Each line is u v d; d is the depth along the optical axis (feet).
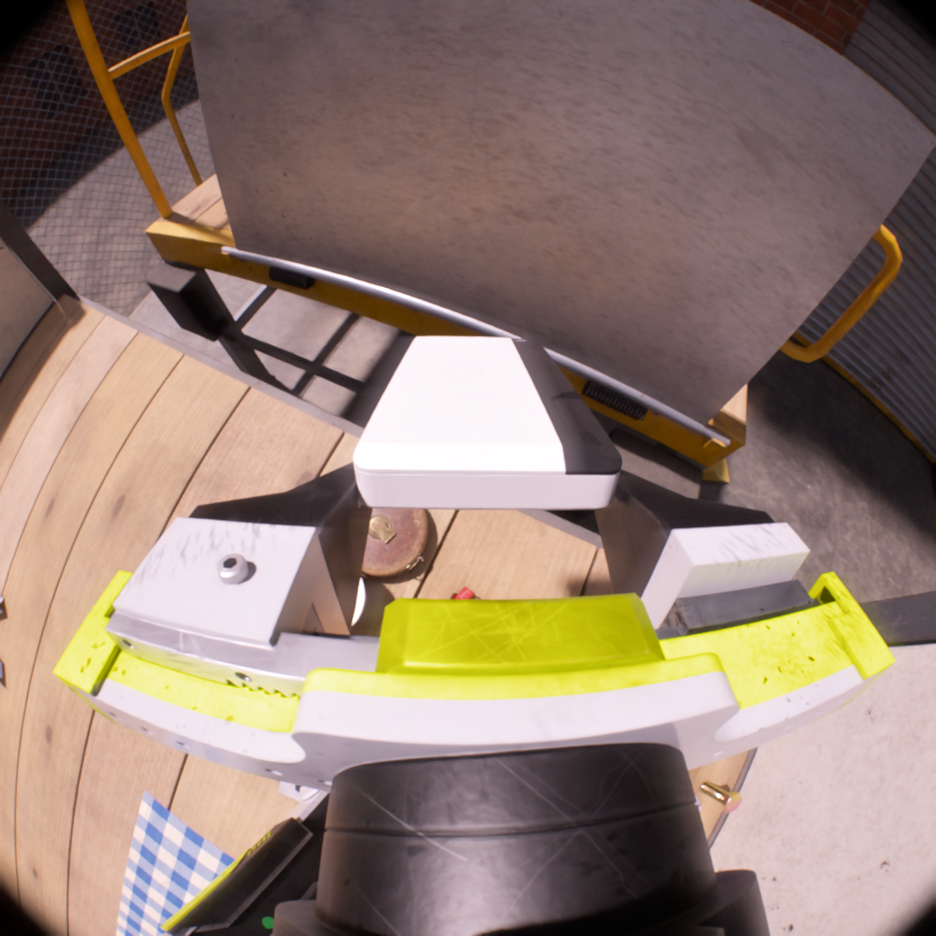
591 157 1.047
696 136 0.814
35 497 1.396
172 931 0.178
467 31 0.748
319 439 1.689
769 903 0.549
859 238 0.740
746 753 1.275
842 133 0.511
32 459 1.473
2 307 1.409
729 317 1.312
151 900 0.652
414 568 1.515
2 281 1.302
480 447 0.327
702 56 0.570
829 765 0.816
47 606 1.198
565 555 1.589
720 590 0.233
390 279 1.932
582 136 0.990
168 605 0.166
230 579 0.184
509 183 1.258
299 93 1.072
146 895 0.659
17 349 1.737
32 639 1.101
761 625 0.209
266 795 1.101
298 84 1.030
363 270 1.940
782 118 0.603
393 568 1.433
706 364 1.554
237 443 1.649
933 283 3.126
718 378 1.578
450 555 1.556
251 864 0.419
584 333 1.746
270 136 1.299
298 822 0.587
